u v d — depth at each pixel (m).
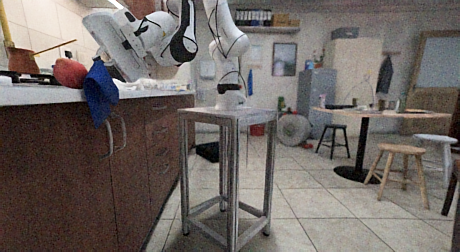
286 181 1.998
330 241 1.190
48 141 0.444
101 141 0.642
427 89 4.006
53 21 1.124
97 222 0.622
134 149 0.895
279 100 4.005
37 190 0.420
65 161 0.492
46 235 0.444
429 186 1.925
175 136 1.737
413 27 3.983
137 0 1.862
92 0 1.318
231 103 1.029
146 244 1.154
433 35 3.816
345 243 1.176
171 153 1.593
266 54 4.025
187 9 0.663
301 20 3.915
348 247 1.146
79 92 0.486
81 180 0.549
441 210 1.481
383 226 1.334
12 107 0.371
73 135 0.519
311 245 1.157
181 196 1.185
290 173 2.196
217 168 2.331
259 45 3.988
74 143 0.522
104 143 0.659
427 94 4.025
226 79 1.015
